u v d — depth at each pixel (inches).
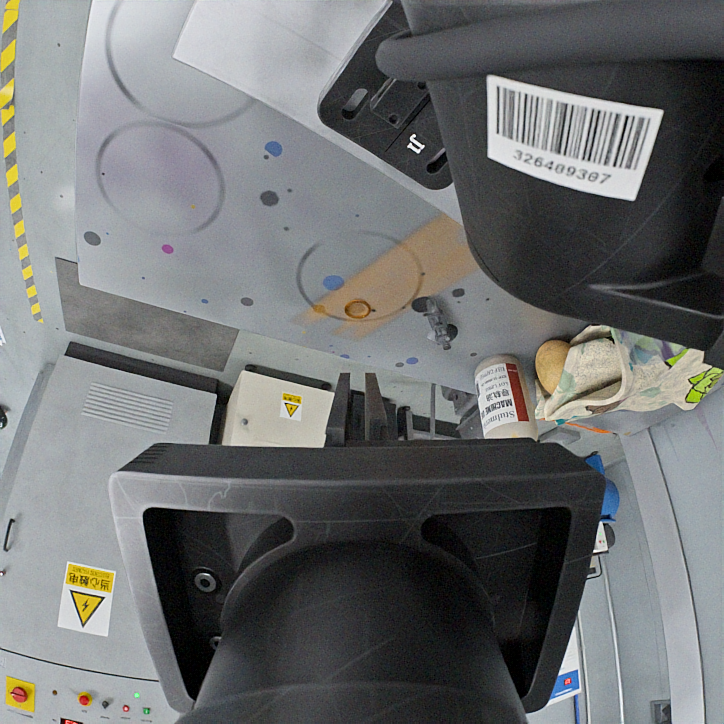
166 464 3.01
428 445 3.99
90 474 58.70
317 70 6.04
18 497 50.68
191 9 4.97
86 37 5.40
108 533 55.69
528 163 2.08
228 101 6.97
